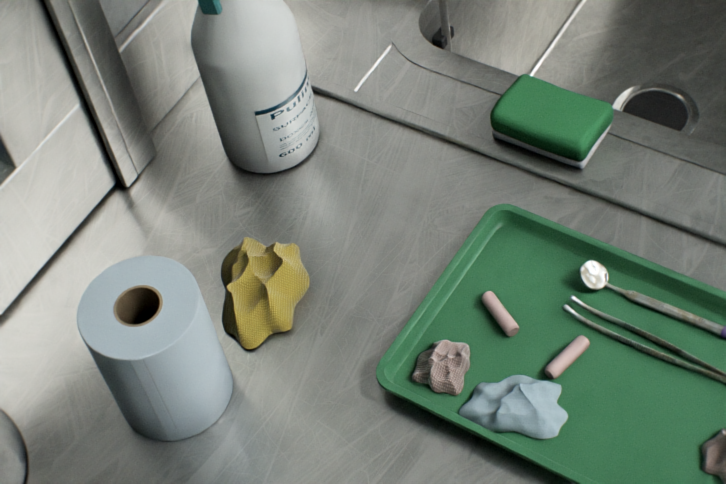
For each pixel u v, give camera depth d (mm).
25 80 977
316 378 986
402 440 946
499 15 1355
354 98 1141
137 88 1113
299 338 1009
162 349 884
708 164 1057
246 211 1089
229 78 1020
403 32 1187
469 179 1080
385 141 1115
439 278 1004
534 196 1061
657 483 899
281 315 1006
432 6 1215
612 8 1533
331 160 1110
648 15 1520
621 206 1045
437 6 1224
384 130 1123
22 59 966
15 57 959
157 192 1113
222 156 1128
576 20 1529
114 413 989
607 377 952
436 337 990
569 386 952
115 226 1097
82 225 1102
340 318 1015
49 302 1058
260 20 999
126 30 1088
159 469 956
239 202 1096
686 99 1435
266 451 954
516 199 1062
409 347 985
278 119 1060
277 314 1005
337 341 1003
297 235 1068
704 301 976
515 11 1387
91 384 1007
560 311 990
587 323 976
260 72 1017
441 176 1085
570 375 957
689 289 977
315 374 988
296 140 1088
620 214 1040
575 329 980
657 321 975
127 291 916
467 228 1051
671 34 1498
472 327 992
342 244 1057
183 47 1148
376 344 997
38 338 1039
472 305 1003
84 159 1070
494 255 1028
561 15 1507
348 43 1190
